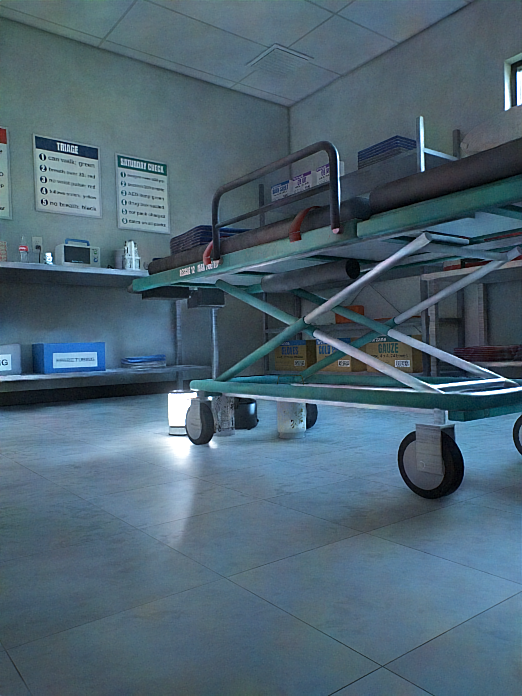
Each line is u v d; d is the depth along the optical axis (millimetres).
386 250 1777
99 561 929
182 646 655
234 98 5125
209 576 853
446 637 658
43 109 4105
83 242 4056
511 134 1117
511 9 3718
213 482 1455
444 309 4166
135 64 4546
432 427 1212
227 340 5033
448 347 4147
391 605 741
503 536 991
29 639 685
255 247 1696
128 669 612
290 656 627
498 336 3834
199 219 4879
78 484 1483
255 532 1049
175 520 1139
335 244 1447
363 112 4750
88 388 4264
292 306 5500
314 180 4753
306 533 1034
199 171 4888
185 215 4796
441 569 854
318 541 990
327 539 999
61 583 846
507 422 2379
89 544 1014
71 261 3928
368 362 1487
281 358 5081
